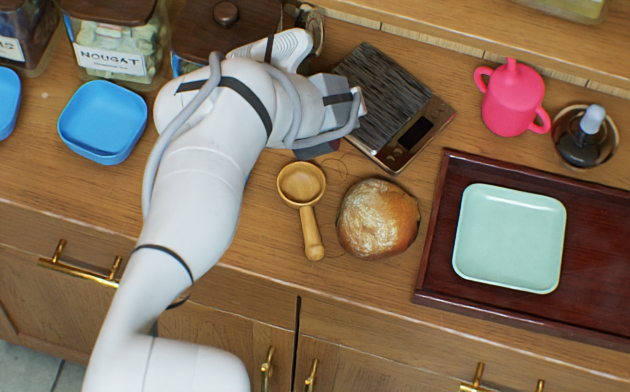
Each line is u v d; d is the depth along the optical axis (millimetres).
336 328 1486
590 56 1109
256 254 1377
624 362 1330
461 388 1425
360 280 1366
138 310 776
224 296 1505
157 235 821
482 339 1339
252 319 1556
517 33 1118
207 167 874
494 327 1345
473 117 1469
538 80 1396
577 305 1353
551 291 1360
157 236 820
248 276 1374
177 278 821
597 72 1104
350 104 1194
